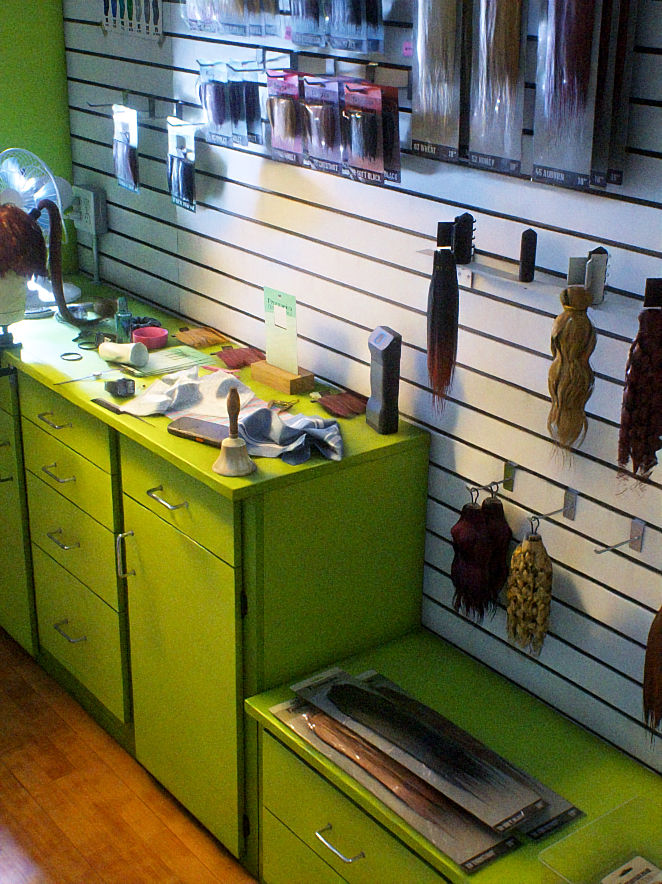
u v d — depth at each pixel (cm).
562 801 216.4
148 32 304.2
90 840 273.5
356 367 268.3
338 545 246.9
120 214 336.2
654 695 205.6
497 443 238.4
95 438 273.7
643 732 224.8
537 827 209.9
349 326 267.1
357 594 254.7
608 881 198.0
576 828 210.3
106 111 329.8
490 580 240.0
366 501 247.9
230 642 245.3
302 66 260.2
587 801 216.9
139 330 304.0
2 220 282.4
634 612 220.1
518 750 230.0
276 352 276.9
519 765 225.9
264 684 246.2
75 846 271.7
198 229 306.6
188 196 290.7
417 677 251.8
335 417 259.8
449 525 255.2
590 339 197.6
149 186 323.3
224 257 300.1
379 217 251.3
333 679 245.9
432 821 210.0
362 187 253.4
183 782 276.8
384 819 213.2
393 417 250.7
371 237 254.7
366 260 257.6
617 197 204.6
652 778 223.2
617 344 209.7
